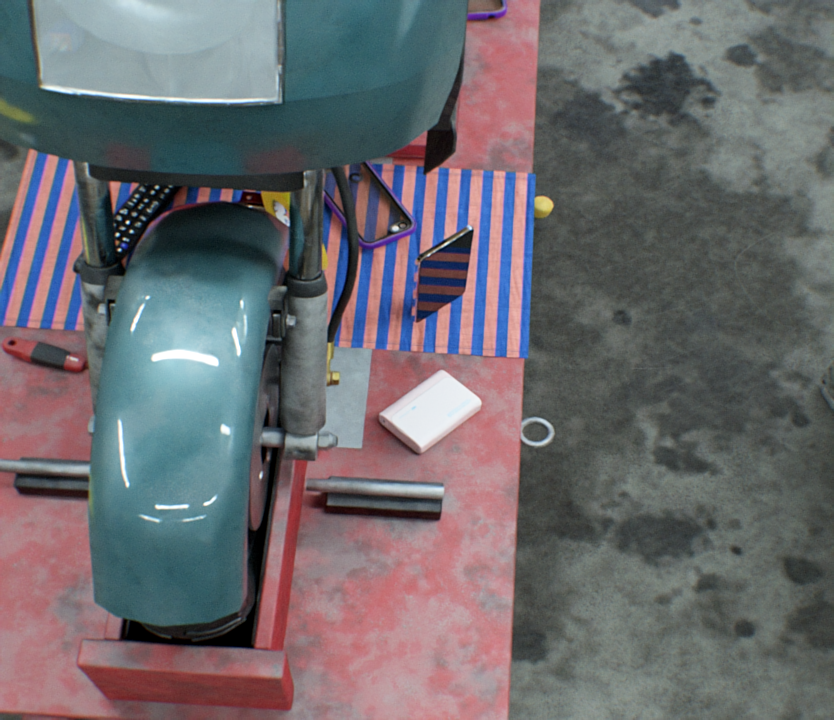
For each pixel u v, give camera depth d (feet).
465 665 4.673
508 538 4.906
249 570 4.311
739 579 6.564
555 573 6.551
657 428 6.951
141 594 3.667
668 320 7.270
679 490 6.785
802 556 6.632
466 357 5.268
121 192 5.595
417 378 5.216
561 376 7.083
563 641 6.387
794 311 7.321
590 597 6.497
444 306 5.372
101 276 3.855
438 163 4.811
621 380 7.082
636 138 7.867
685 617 6.462
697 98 8.028
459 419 5.042
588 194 7.661
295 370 4.044
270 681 4.121
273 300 3.765
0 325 5.271
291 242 3.785
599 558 6.595
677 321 7.268
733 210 7.637
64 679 4.607
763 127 7.935
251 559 4.407
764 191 7.708
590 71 8.105
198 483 3.519
